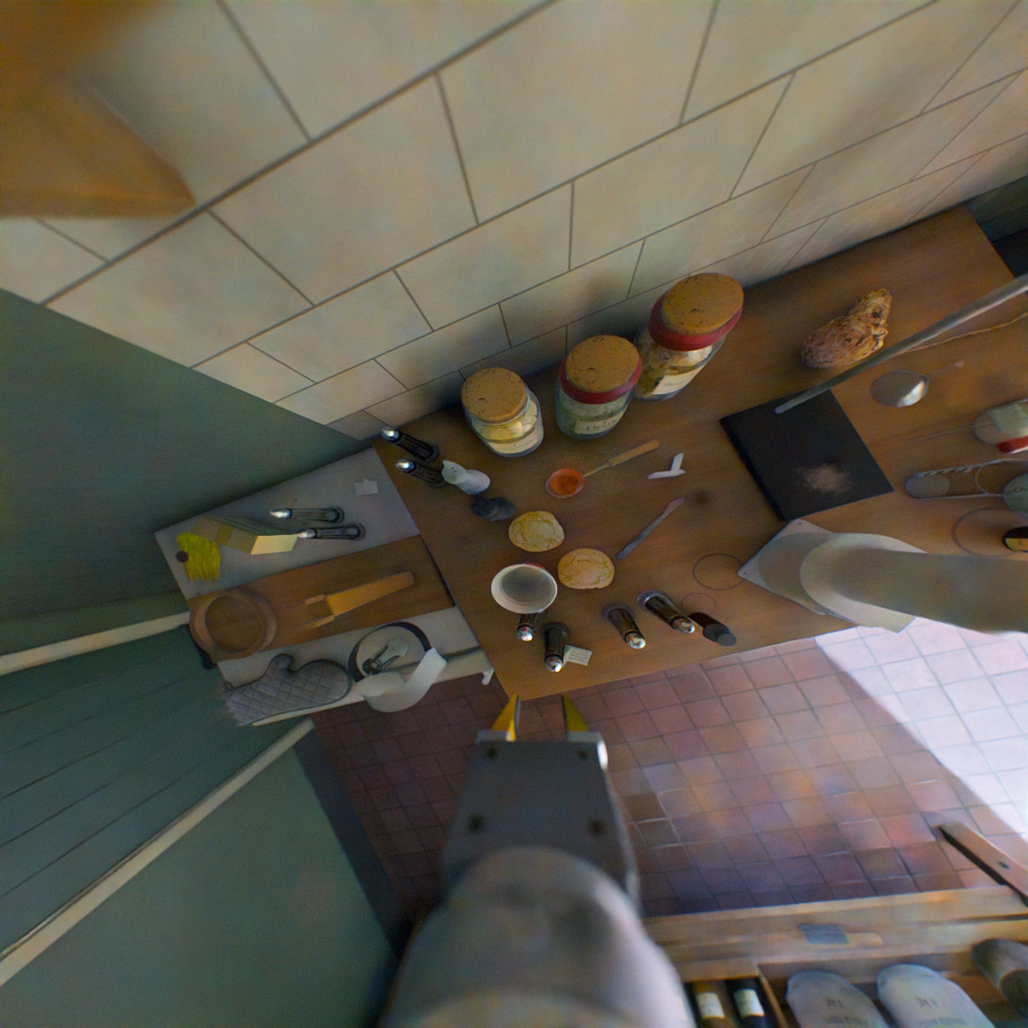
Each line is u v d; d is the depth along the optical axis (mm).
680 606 423
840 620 393
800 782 1200
